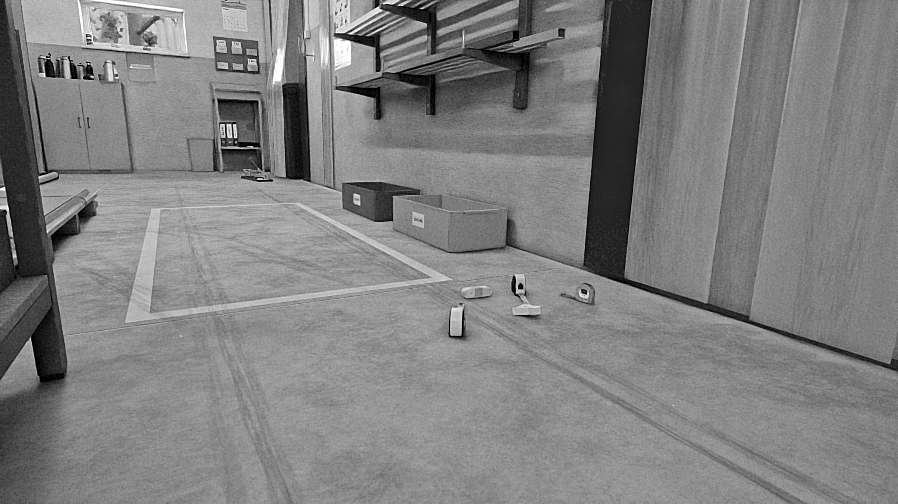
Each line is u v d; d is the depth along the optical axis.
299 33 4.992
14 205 0.829
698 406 0.858
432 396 0.875
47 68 5.435
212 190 4.202
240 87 6.418
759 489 0.653
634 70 1.480
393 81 2.917
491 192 2.250
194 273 1.634
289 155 5.443
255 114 6.786
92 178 5.149
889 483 0.669
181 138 6.450
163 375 0.933
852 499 0.637
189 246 2.036
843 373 0.996
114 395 0.858
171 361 0.992
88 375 0.928
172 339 1.100
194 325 1.184
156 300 1.358
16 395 0.852
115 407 0.820
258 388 0.892
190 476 0.657
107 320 1.205
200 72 6.404
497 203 2.216
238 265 1.747
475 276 1.663
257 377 0.933
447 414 0.818
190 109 6.433
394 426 0.781
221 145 6.372
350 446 0.728
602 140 1.613
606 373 0.976
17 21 4.602
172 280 1.550
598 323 1.248
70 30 5.704
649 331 1.201
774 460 0.714
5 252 0.793
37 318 0.786
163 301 1.351
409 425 0.785
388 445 0.732
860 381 0.963
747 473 0.684
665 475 0.677
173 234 2.279
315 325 1.199
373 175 3.551
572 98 1.752
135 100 6.132
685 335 1.180
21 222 0.838
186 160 6.527
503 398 0.873
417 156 2.891
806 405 0.869
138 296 1.387
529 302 1.403
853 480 0.674
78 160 5.657
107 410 0.811
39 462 0.679
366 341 1.109
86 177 5.256
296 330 1.165
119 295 1.395
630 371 0.986
